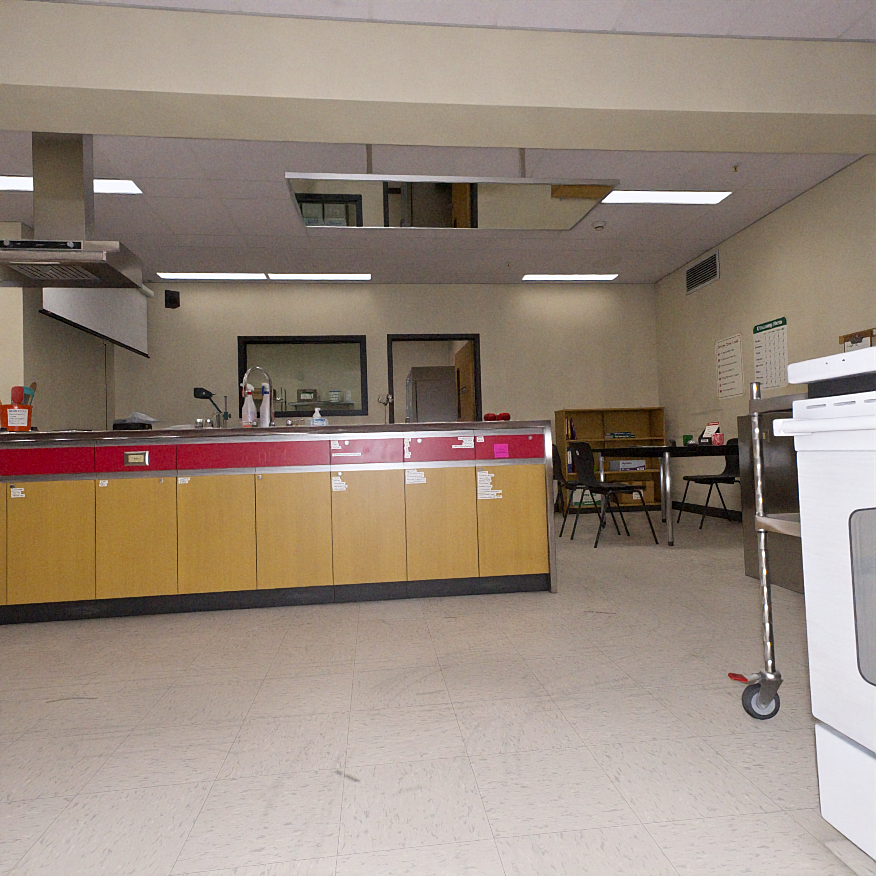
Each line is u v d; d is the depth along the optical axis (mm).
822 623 1075
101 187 4190
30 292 4835
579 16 2667
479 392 6761
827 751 1081
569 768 1374
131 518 2807
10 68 2482
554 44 2750
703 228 5316
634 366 6991
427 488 2968
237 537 2857
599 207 4766
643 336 7017
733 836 1129
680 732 1532
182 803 1289
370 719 1654
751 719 1595
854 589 1003
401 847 1121
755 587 3025
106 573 2786
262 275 6291
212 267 5964
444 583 3013
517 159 3935
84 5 2524
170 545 2822
